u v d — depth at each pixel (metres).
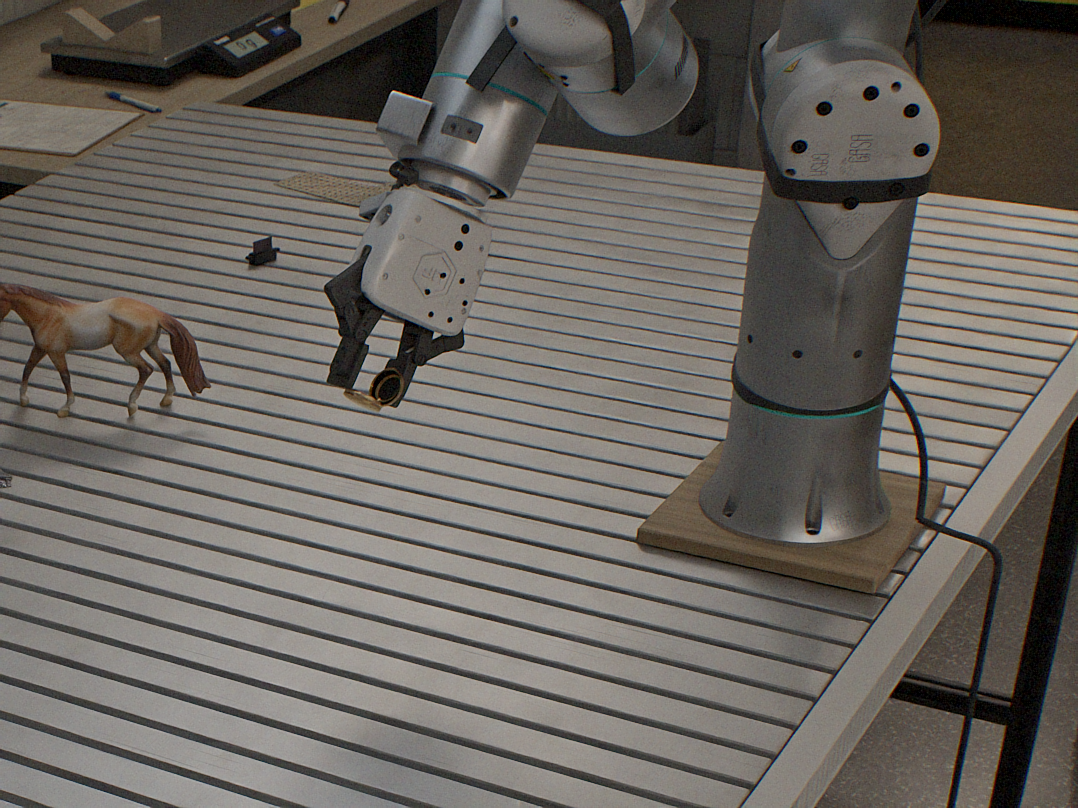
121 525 1.975
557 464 2.018
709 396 2.132
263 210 2.688
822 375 1.747
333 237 2.587
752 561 1.817
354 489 2.000
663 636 1.736
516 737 1.622
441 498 1.981
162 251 2.584
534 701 1.664
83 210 2.733
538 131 1.689
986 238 2.447
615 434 2.065
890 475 1.920
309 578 1.858
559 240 2.528
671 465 2.000
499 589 1.823
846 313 1.715
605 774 1.572
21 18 3.861
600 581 1.820
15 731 1.676
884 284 1.709
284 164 2.840
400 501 1.973
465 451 2.055
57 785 1.607
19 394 2.242
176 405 2.192
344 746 1.636
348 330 1.705
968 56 6.050
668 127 3.847
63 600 1.853
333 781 1.597
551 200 2.650
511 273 2.452
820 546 1.814
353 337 1.704
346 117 4.313
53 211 2.737
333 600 1.822
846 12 1.671
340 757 1.615
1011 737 2.842
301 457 2.067
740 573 1.816
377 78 4.228
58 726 1.678
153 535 1.958
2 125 3.288
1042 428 2.023
